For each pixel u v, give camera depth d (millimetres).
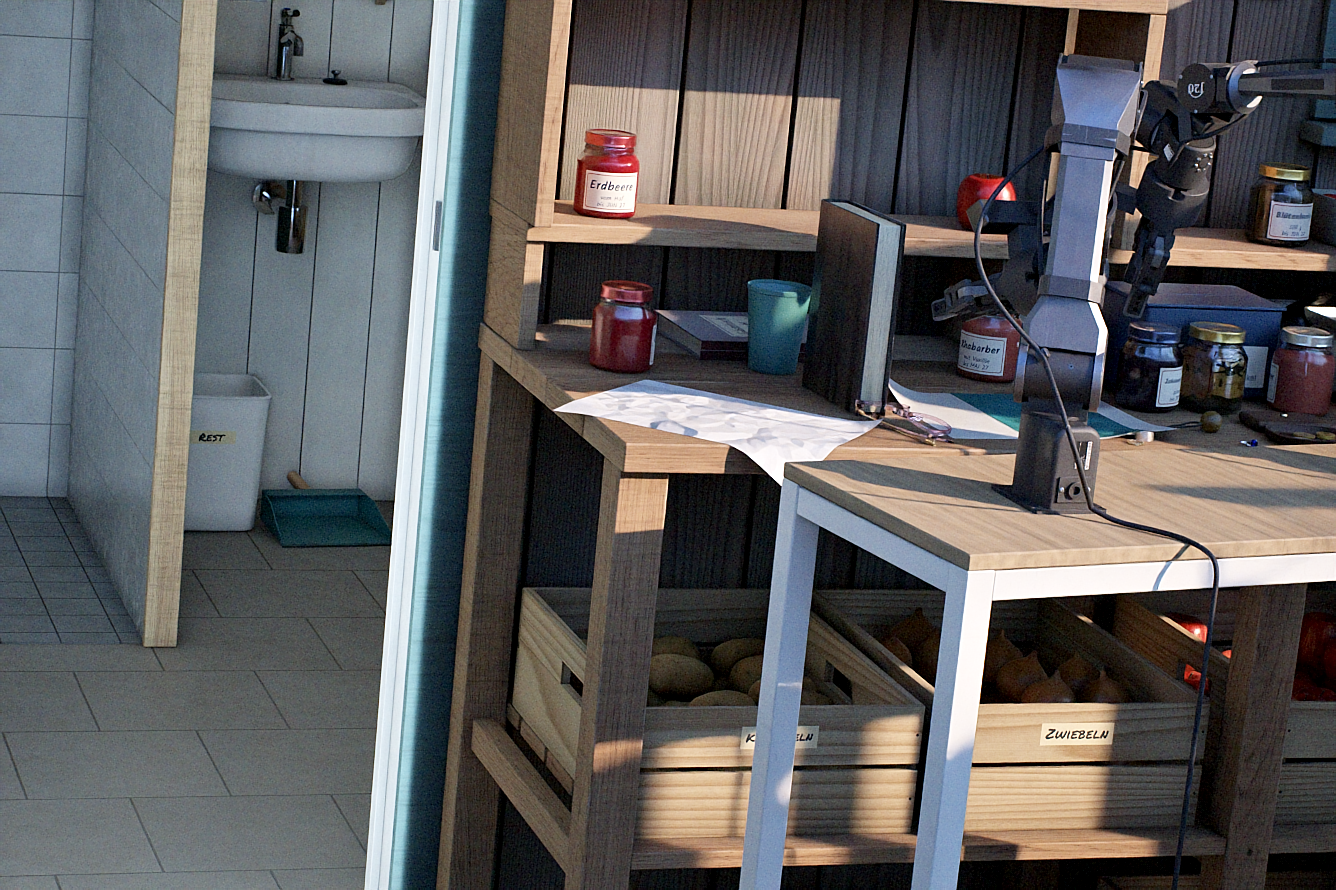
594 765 3510
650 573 3476
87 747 5037
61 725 5126
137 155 5718
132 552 5692
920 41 4070
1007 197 4000
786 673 3268
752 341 3820
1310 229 4218
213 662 5511
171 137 5403
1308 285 4322
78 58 6238
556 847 3674
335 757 5101
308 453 6581
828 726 3634
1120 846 3741
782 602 3251
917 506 3114
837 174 4078
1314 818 3861
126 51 5851
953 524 3060
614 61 3955
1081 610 4240
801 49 4026
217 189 6393
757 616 4078
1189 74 3629
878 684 3766
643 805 3588
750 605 4071
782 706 3276
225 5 6311
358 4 6390
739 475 4137
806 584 3254
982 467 3299
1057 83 3164
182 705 5276
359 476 6625
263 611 5825
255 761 5048
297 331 6512
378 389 6593
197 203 5397
